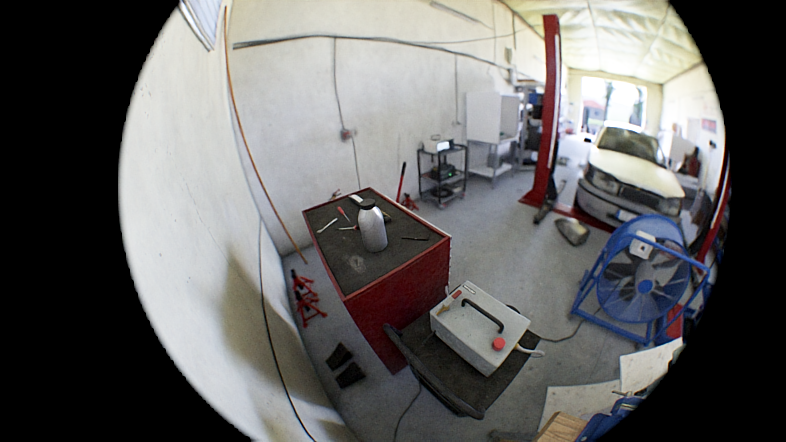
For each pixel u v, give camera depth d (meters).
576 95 8.773
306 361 0.867
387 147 2.569
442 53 2.671
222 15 0.604
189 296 0.231
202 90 0.581
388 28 1.998
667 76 3.093
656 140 1.948
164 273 0.156
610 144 3.100
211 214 0.598
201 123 0.599
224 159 0.960
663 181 1.256
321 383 0.789
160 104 0.196
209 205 0.598
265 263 1.242
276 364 0.505
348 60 1.856
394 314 0.636
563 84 8.111
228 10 0.700
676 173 1.457
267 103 1.457
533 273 1.649
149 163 0.168
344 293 0.500
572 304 1.233
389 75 2.251
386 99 2.339
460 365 0.453
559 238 2.052
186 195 0.397
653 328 0.605
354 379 0.833
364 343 1.138
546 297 1.372
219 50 0.769
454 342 0.463
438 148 2.550
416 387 0.844
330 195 2.217
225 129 1.055
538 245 2.001
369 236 0.637
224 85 1.027
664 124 4.607
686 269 0.395
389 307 0.604
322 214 0.919
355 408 0.667
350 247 0.693
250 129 1.415
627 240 0.832
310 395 0.544
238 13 0.840
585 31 3.418
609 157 2.028
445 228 2.458
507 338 0.407
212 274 0.430
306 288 1.471
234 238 0.807
